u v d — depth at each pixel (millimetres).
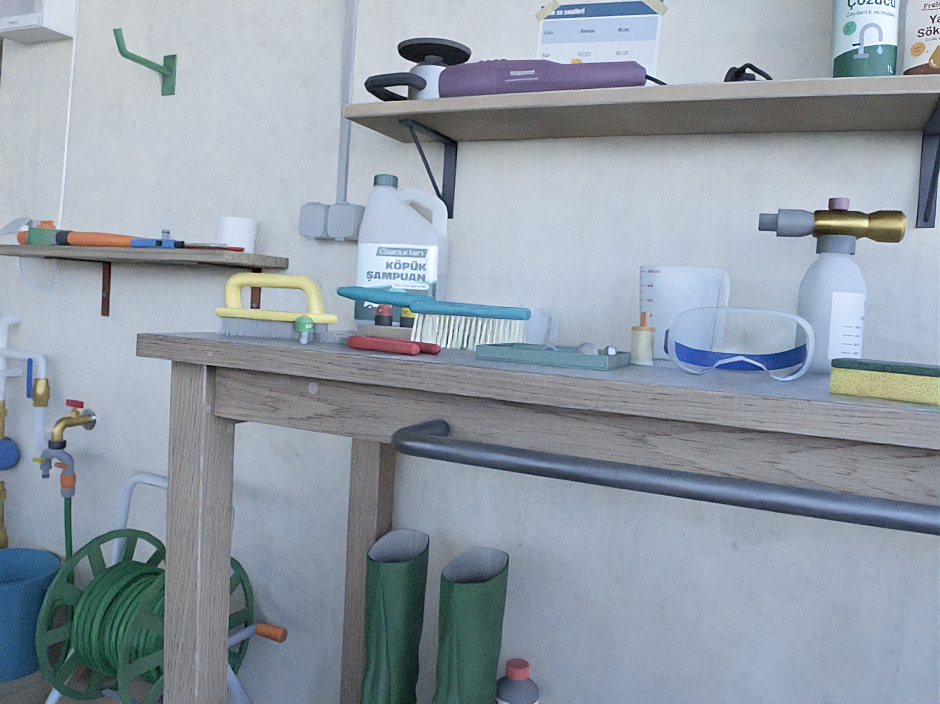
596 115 1107
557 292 1288
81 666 1740
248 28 1554
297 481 1527
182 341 908
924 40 948
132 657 1294
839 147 1099
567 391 708
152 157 1676
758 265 1152
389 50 1414
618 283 1244
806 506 567
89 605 1341
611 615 1262
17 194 1880
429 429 775
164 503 1685
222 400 946
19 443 1899
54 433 1696
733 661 1180
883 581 1087
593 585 1274
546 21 1283
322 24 1476
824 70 1104
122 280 1724
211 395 946
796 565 1138
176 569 963
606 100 1038
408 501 1420
